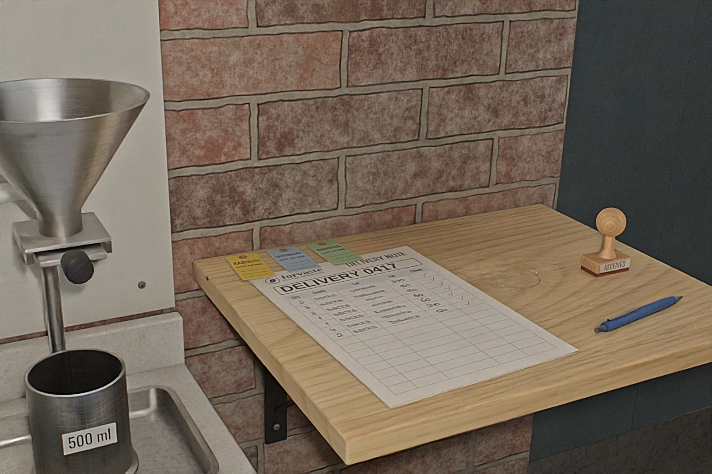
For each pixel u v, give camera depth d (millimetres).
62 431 774
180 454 865
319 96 1048
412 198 1156
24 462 849
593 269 1017
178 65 960
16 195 908
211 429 932
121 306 1019
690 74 1583
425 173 1152
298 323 893
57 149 668
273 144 1041
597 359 840
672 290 989
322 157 1076
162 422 916
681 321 918
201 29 958
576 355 847
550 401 802
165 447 876
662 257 1710
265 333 875
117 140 706
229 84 993
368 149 1102
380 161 1115
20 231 747
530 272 1027
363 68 1061
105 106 771
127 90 762
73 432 772
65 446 773
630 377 841
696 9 1539
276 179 1058
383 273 1011
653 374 855
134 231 996
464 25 1104
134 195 982
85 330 1002
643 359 843
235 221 1052
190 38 956
